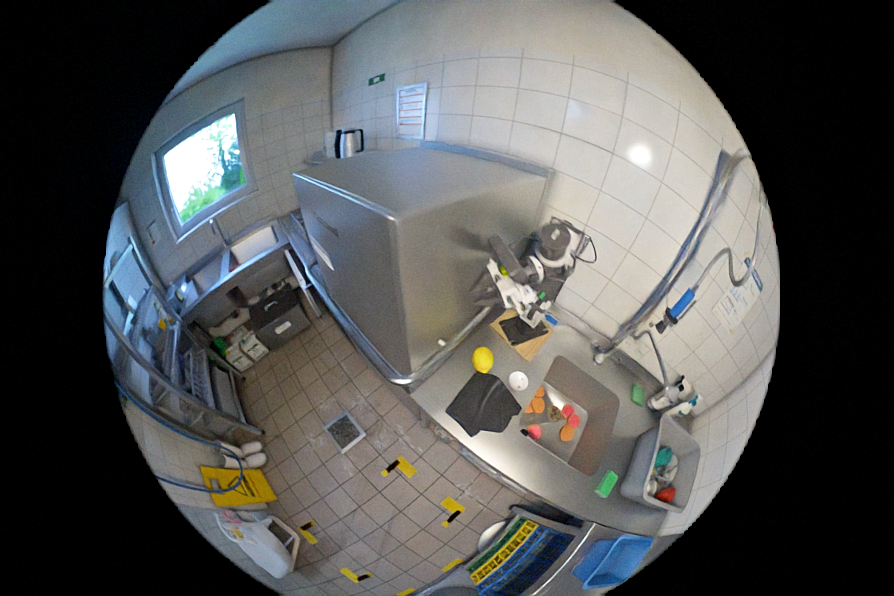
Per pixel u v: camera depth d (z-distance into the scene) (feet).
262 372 4.340
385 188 1.021
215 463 1.326
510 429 1.837
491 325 2.753
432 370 2.360
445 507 2.799
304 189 1.476
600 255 2.088
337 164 1.678
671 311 1.052
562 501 1.160
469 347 2.553
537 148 1.936
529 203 1.800
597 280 2.269
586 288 2.448
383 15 1.178
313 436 3.543
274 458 2.807
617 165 1.378
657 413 1.653
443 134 2.660
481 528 2.388
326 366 4.915
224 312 3.226
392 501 2.804
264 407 3.663
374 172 1.316
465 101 2.077
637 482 0.850
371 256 1.071
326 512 2.249
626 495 0.875
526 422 2.554
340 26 1.296
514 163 1.992
